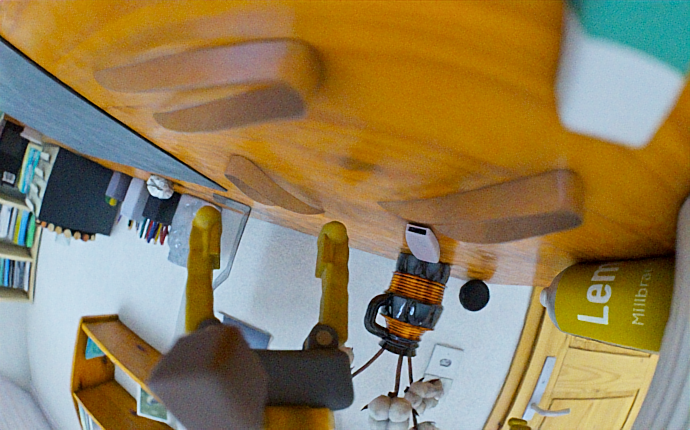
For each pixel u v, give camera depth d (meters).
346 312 0.160
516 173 0.079
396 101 0.067
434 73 0.052
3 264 0.558
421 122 0.073
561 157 0.058
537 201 0.069
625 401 0.414
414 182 0.122
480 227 0.127
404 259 0.400
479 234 0.126
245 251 0.692
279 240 0.686
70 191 0.521
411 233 0.197
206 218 0.161
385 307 0.392
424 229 0.193
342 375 0.119
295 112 0.065
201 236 0.159
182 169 0.257
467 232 0.138
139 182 0.620
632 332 0.068
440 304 0.378
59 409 0.678
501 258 0.219
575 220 0.066
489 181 0.093
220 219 0.174
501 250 0.190
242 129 0.118
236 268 0.687
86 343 0.543
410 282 0.378
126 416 0.531
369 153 0.107
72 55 0.054
